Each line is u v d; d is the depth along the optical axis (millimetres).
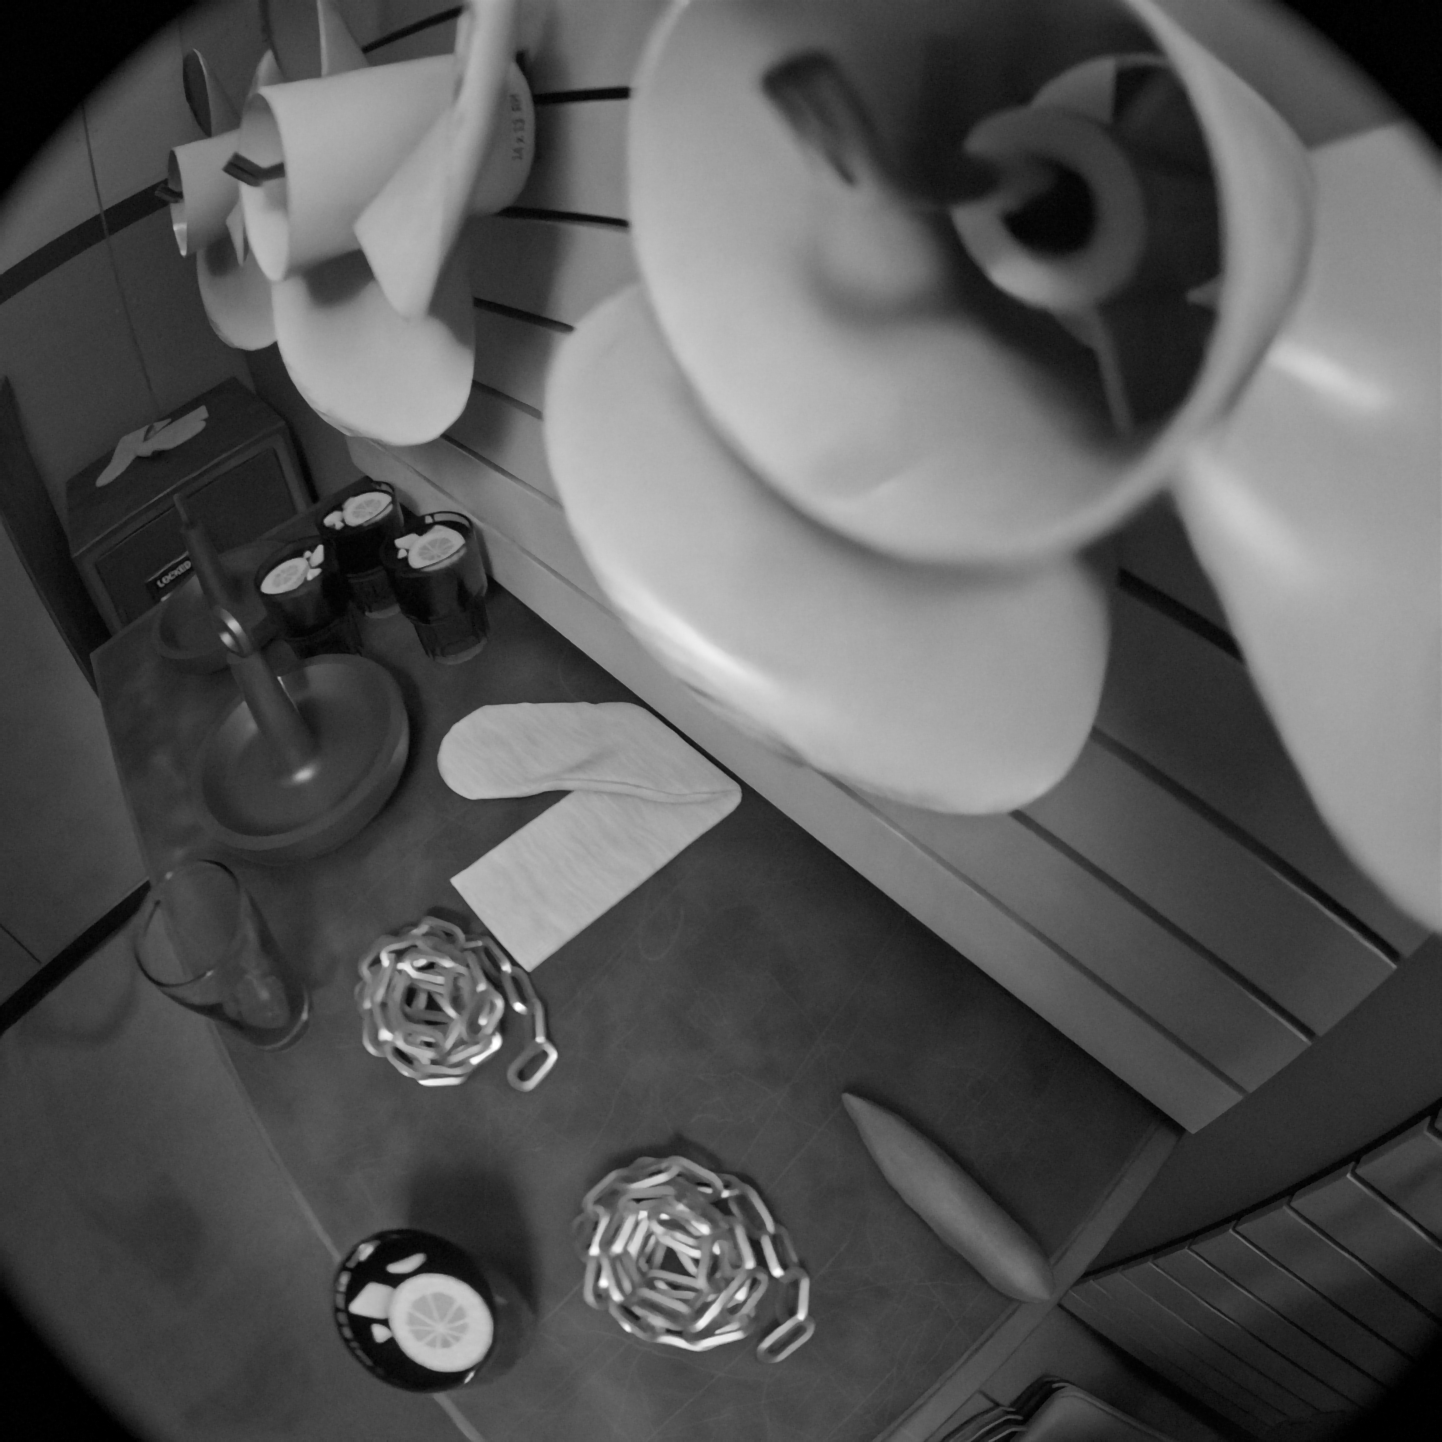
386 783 573
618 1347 369
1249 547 118
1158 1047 398
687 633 268
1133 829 338
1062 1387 658
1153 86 103
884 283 176
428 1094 471
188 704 713
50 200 781
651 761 617
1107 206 124
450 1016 480
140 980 1143
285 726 557
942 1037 491
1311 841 261
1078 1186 417
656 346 205
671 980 525
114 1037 1065
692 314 151
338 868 585
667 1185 430
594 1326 377
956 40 131
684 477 240
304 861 589
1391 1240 295
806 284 162
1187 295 175
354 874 582
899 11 113
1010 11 115
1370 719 111
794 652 264
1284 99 127
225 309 632
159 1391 665
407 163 291
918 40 128
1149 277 136
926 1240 406
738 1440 329
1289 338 111
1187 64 58
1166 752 302
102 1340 694
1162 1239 541
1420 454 99
